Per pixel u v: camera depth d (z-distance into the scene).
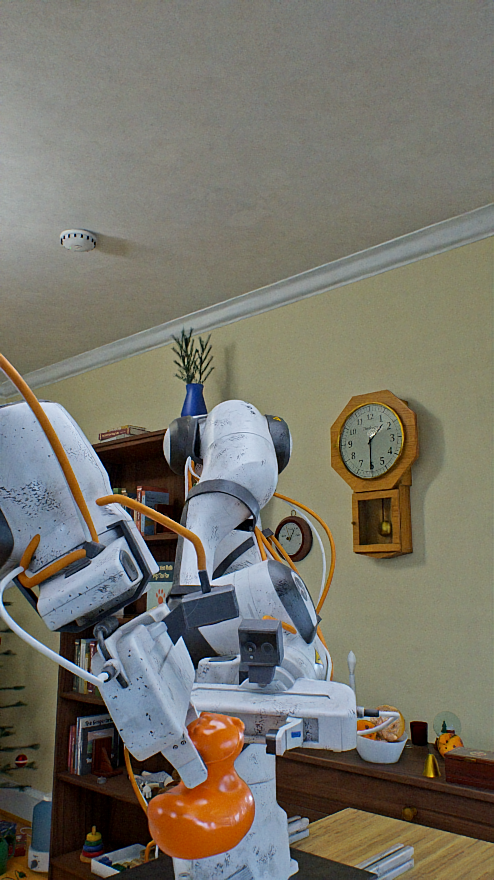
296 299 3.136
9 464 0.538
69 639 3.395
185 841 0.499
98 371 4.118
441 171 2.293
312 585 2.858
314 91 1.917
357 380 2.855
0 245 2.798
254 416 1.087
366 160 2.233
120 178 2.332
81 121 2.042
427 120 2.038
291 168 2.276
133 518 3.309
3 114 2.011
